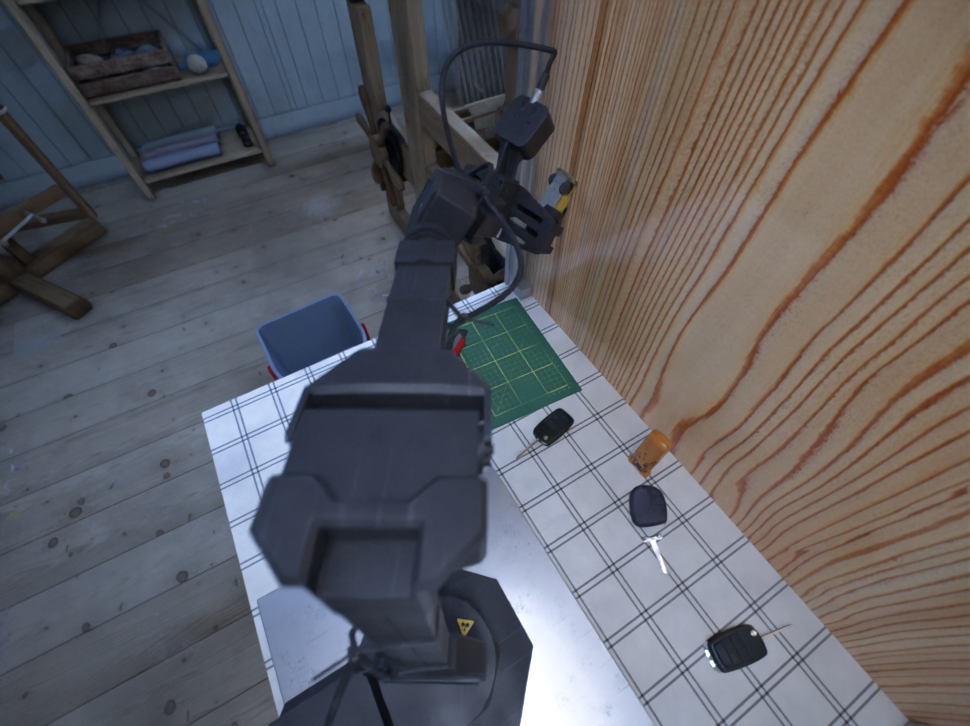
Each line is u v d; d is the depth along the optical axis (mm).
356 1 1388
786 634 536
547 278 773
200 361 1631
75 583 1210
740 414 513
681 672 515
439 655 297
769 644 531
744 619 546
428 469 191
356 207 2148
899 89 278
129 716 1046
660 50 406
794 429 456
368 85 1584
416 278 310
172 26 1977
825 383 405
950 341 310
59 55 1841
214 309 1776
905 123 282
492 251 1164
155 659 1110
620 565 581
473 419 208
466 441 200
